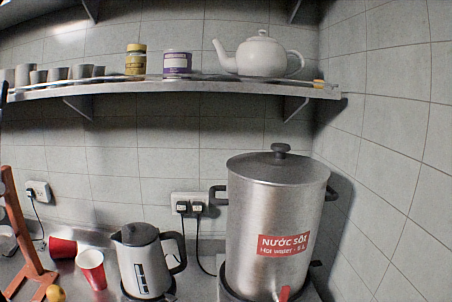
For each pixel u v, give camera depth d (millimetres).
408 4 298
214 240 818
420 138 320
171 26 655
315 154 767
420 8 271
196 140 748
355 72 519
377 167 444
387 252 377
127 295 563
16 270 498
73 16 594
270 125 762
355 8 477
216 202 465
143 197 773
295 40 705
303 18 689
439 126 274
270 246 434
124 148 727
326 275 616
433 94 283
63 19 590
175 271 652
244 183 433
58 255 628
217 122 742
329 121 670
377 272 394
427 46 278
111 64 659
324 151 702
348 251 523
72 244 676
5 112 626
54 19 582
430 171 293
